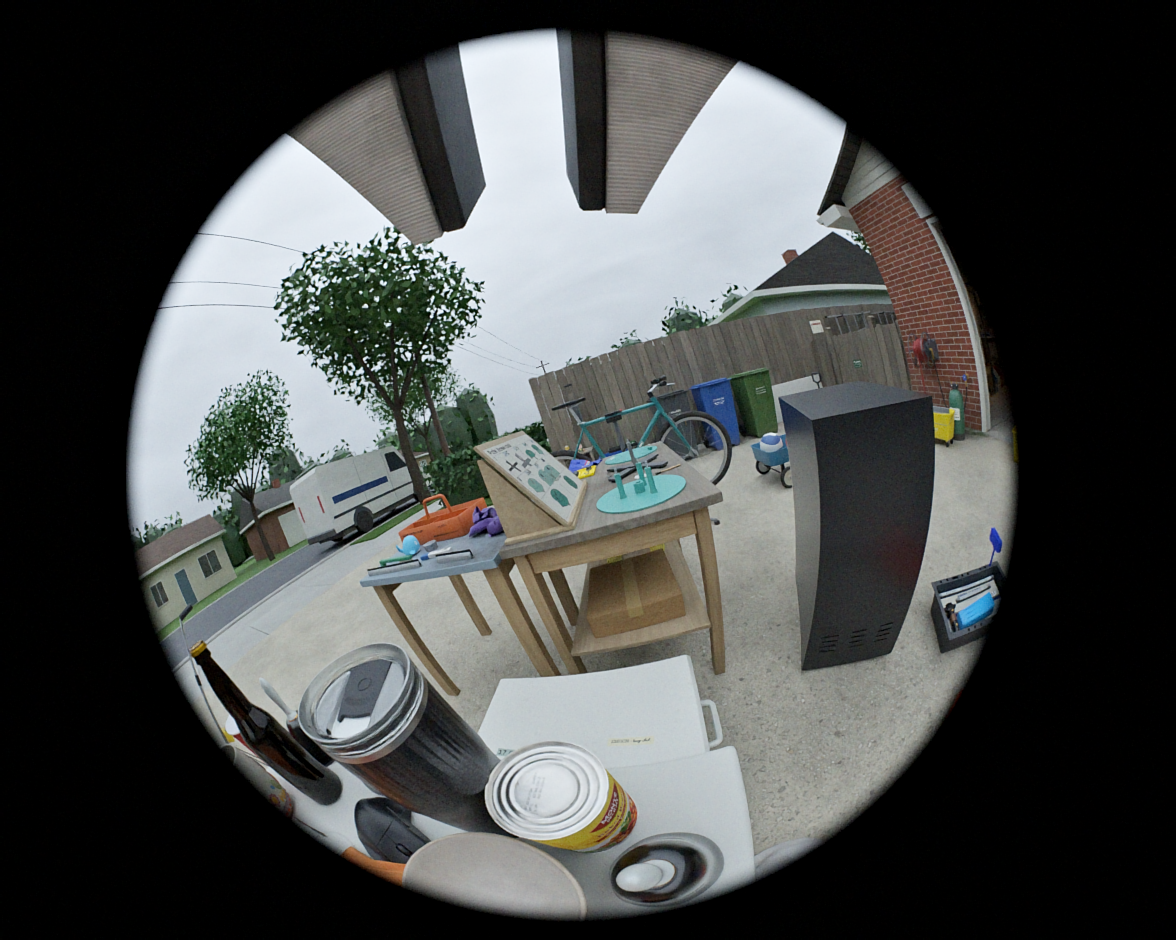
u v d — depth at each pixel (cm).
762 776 38.5
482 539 102.8
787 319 373.3
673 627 85.6
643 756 39.9
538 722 56.0
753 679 75.6
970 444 77.2
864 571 49.6
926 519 35.5
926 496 35.0
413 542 108.6
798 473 83.0
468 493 593.8
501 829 9.6
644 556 118.5
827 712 45.5
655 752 40.0
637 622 90.5
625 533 78.1
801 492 81.3
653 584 97.6
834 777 22.5
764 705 63.0
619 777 15.8
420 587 255.1
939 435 111.7
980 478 51.1
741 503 212.8
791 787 29.1
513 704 63.6
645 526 76.9
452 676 125.5
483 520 108.1
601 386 448.2
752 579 128.5
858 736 29.2
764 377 342.1
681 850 5.1
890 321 311.7
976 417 73.9
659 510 72.4
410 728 9.0
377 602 241.5
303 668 133.3
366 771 6.4
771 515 176.8
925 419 31.8
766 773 38.7
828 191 129.7
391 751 7.5
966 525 47.9
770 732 52.0
